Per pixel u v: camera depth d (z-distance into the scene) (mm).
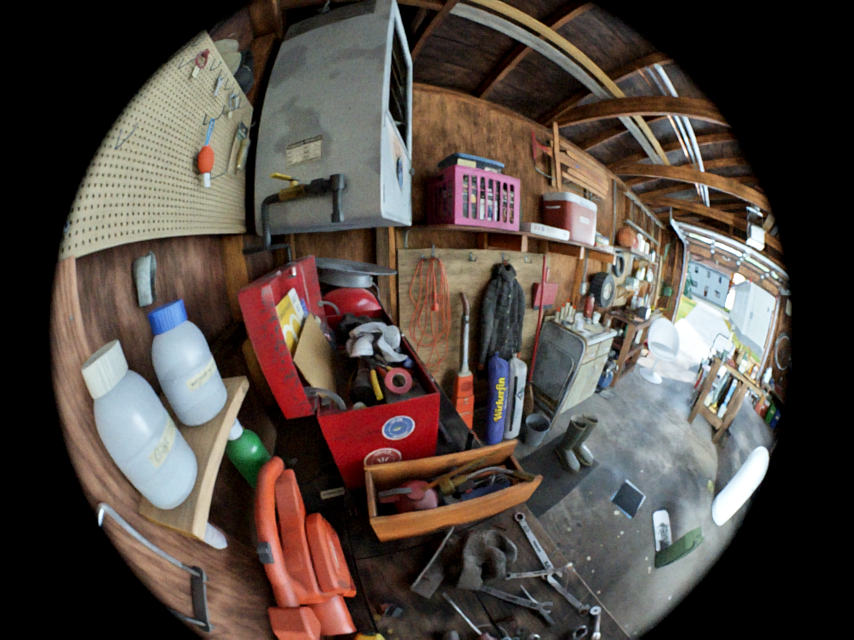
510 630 124
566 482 1185
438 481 340
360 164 405
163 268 231
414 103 841
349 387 488
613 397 1930
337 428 356
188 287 328
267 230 444
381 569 271
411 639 129
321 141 378
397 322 1365
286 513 245
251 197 659
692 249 1978
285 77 269
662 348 1868
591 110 699
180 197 180
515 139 1090
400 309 1314
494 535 315
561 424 1721
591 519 864
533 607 156
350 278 860
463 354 1445
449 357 1572
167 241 230
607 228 1698
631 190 1668
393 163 521
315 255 1130
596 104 633
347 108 339
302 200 443
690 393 1594
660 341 2072
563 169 1284
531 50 445
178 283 288
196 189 220
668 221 2040
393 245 1176
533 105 969
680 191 1158
